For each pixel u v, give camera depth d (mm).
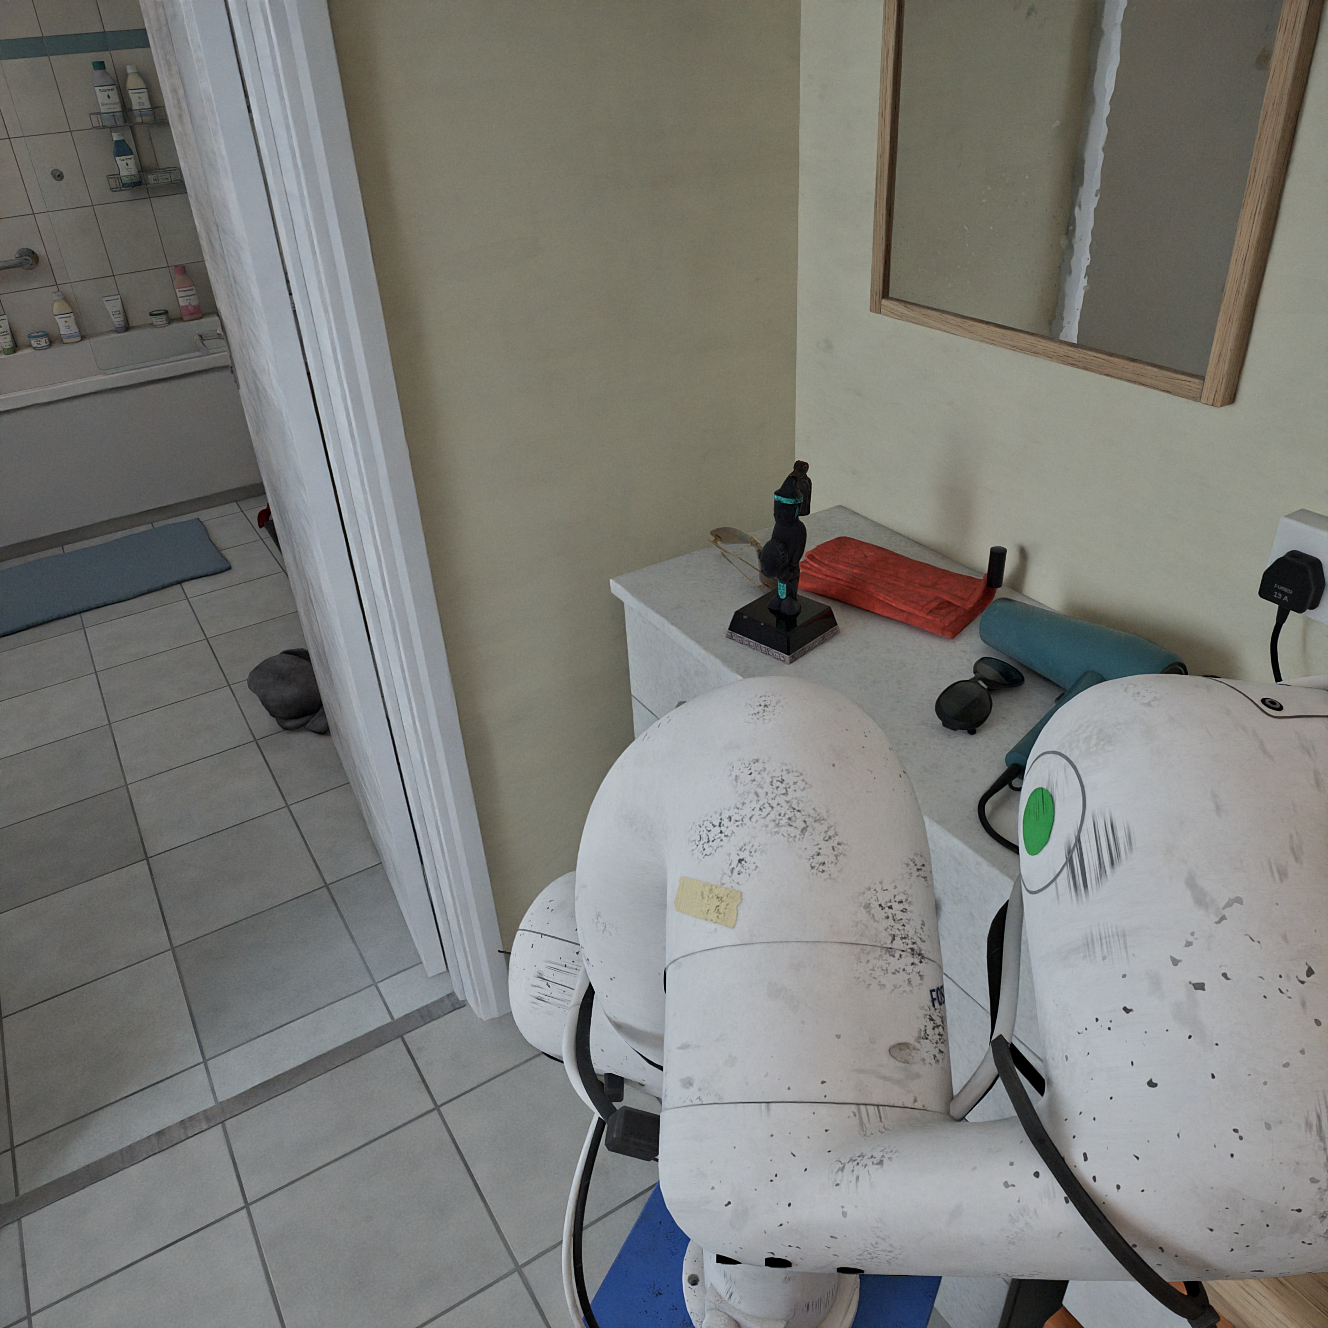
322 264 1124
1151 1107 215
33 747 2562
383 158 1118
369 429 1230
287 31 1009
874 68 1229
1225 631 1072
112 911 2057
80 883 2131
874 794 308
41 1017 1835
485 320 1260
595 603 1537
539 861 1705
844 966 280
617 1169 1542
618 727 1670
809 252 1437
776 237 1428
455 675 1460
